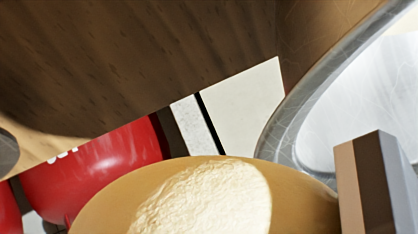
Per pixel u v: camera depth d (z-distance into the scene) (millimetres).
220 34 428
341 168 122
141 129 1735
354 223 112
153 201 122
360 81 370
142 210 121
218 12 405
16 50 364
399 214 110
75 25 365
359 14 225
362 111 366
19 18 342
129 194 125
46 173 1691
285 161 284
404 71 385
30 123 436
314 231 119
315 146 327
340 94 359
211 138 1617
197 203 120
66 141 476
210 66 459
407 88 384
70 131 466
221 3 398
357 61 371
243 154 1609
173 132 2231
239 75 1654
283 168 130
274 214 119
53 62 387
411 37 388
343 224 113
